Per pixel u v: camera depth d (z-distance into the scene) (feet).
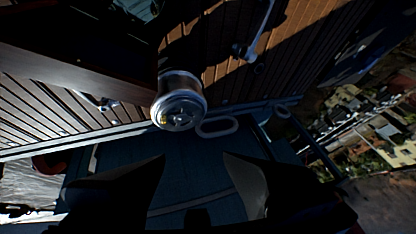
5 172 3.282
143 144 1.625
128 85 0.259
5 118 0.525
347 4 0.580
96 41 0.330
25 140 0.696
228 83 0.903
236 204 1.229
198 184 1.352
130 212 0.198
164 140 1.689
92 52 0.293
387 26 1.532
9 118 0.535
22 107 0.523
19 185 4.265
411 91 28.328
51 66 0.172
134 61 0.398
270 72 0.919
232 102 1.099
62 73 0.188
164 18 0.410
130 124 0.934
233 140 1.755
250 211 0.255
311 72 1.061
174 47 0.590
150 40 0.435
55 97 0.569
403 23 1.554
